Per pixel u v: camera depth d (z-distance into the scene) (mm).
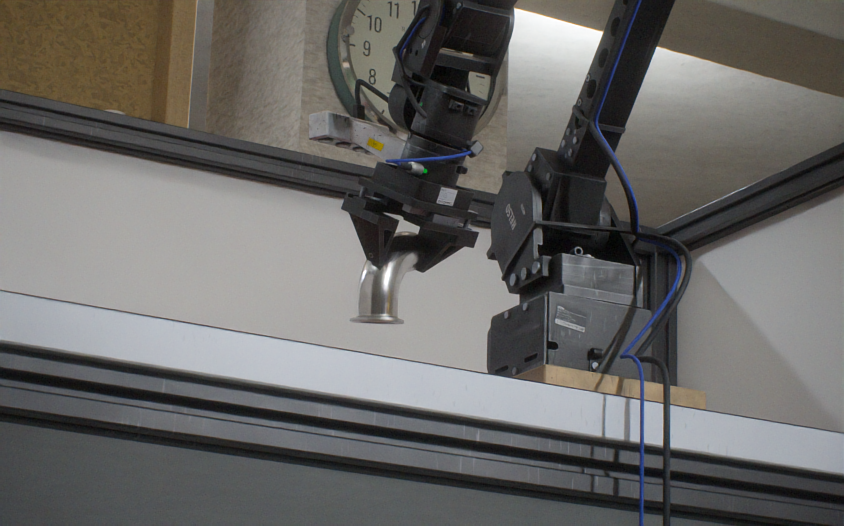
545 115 5100
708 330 3146
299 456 1478
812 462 1664
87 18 3760
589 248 1729
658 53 4720
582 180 1709
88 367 1406
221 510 1904
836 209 2925
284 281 2964
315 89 3403
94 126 2841
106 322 1410
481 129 3482
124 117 2864
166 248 2890
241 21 3664
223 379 1444
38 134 2833
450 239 2013
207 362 1438
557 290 1657
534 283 1688
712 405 3104
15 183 2808
